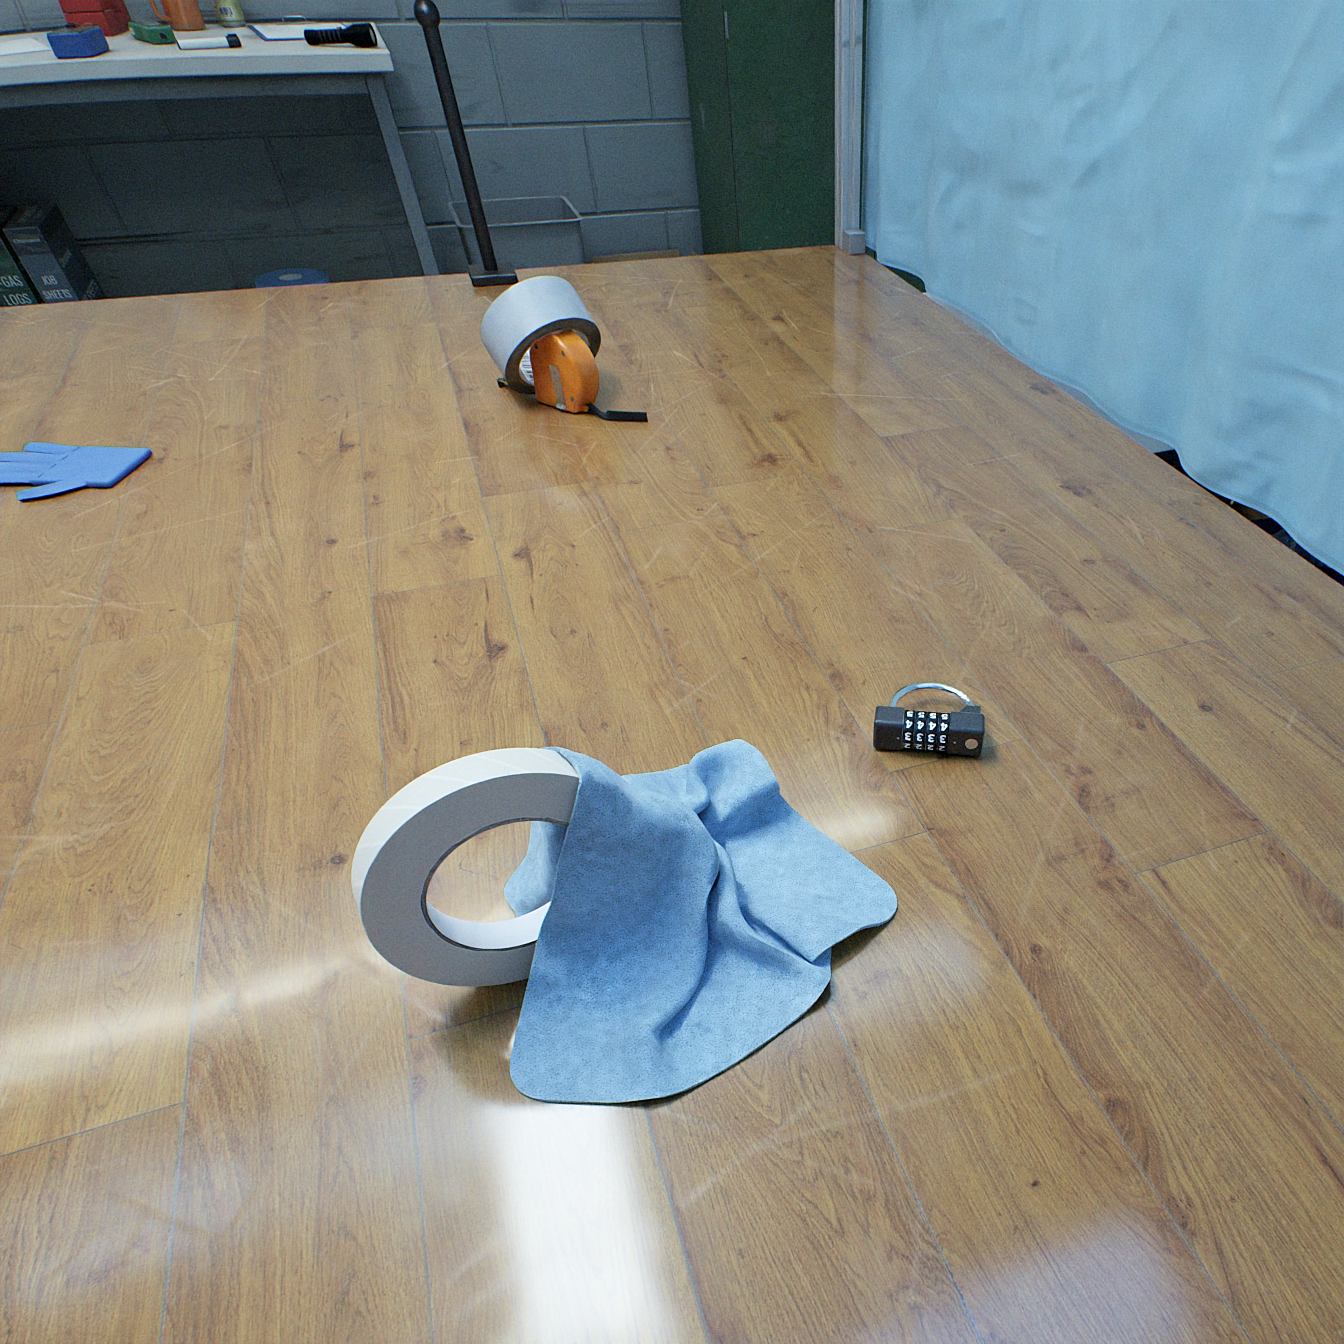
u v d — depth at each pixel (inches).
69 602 25.69
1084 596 27.43
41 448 31.65
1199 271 31.36
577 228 101.46
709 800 19.23
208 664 23.90
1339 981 17.85
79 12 83.08
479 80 100.55
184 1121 15.17
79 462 31.09
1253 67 27.35
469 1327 13.14
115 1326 13.02
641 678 23.99
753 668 24.42
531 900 17.80
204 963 17.38
